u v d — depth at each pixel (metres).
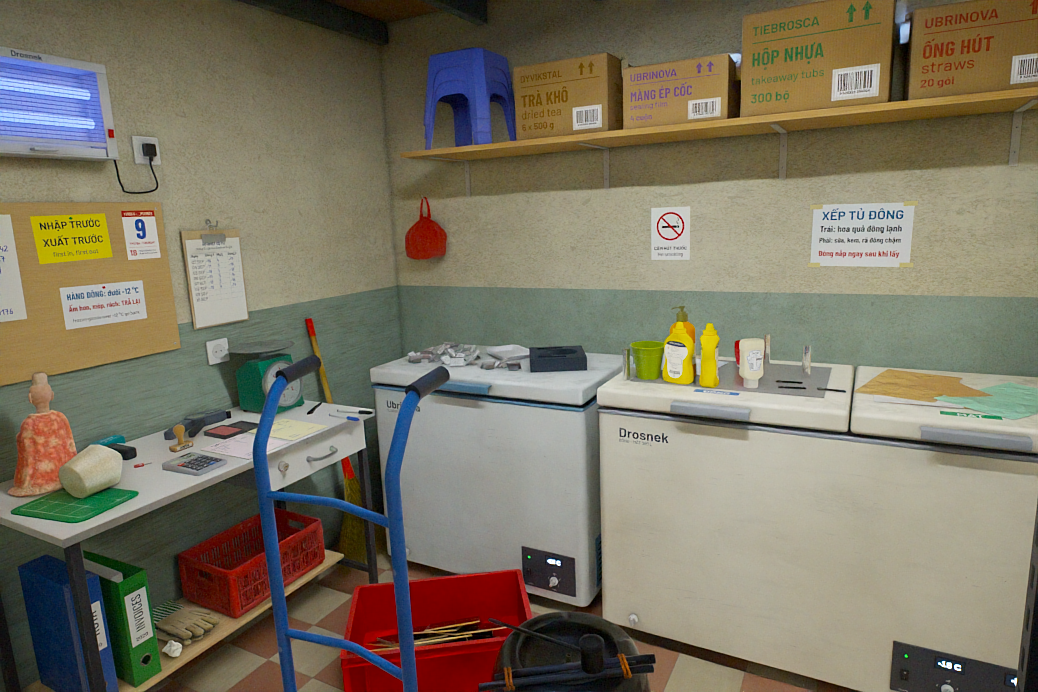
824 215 2.234
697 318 2.508
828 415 1.728
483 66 2.443
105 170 1.944
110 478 1.635
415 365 2.544
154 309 2.089
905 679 1.753
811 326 2.320
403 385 2.467
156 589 2.159
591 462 2.222
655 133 2.141
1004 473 1.567
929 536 1.669
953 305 2.106
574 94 2.252
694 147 2.398
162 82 2.084
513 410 2.252
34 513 1.538
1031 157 1.944
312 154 2.653
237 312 2.360
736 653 1.981
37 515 1.526
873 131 2.122
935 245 2.099
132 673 1.783
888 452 1.679
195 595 2.161
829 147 2.191
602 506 2.114
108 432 1.993
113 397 2.001
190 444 1.965
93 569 1.831
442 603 2.272
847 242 2.216
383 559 2.753
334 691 1.989
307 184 2.638
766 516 1.860
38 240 1.787
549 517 2.263
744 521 1.894
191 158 2.186
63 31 1.825
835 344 2.294
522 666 1.392
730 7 2.255
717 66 2.024
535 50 2.620
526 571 2.348
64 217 1.841
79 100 1.865
